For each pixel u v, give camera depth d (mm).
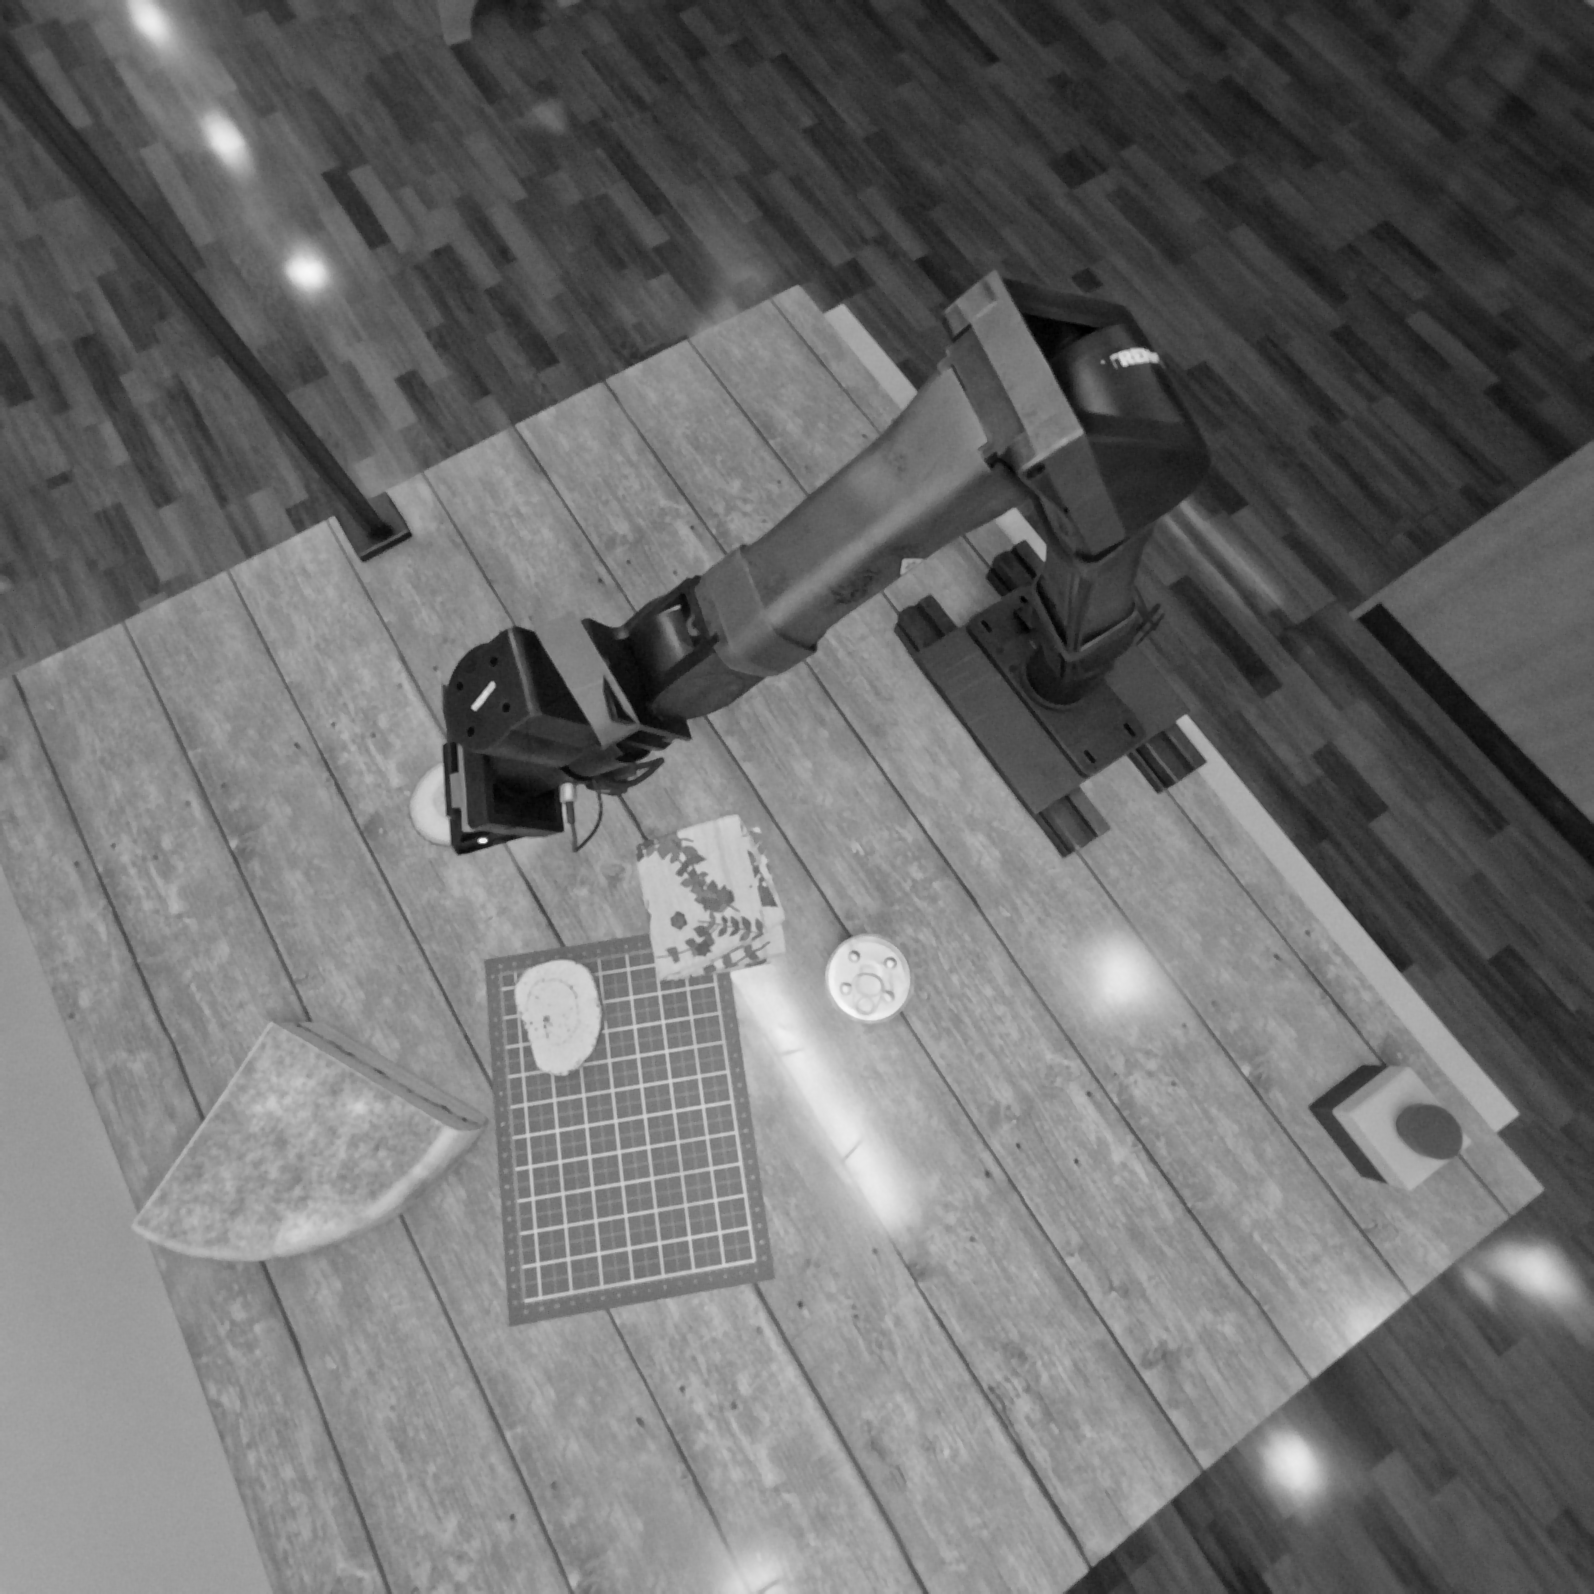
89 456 1908
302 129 2192
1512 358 2000
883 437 359
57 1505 499
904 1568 594
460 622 801
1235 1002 704
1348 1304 641
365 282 2055
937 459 339
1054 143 2195
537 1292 639
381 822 745
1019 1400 622
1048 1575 593
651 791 754
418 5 2321
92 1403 546
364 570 816
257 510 1871
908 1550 597
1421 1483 1369
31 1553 476
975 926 721
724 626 414
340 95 2227
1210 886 732
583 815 747
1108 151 2187
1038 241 2102
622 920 722
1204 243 2101
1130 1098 682
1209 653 1782
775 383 881
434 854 737
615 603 807
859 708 777
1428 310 2041
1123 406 344
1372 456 1924
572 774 508
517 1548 596
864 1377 626
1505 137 2192
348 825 744
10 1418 501
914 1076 687
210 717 772
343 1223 587
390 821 745
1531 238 2101
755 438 861
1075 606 484
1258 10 2325
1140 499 365
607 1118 675
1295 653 1783
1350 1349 1419
